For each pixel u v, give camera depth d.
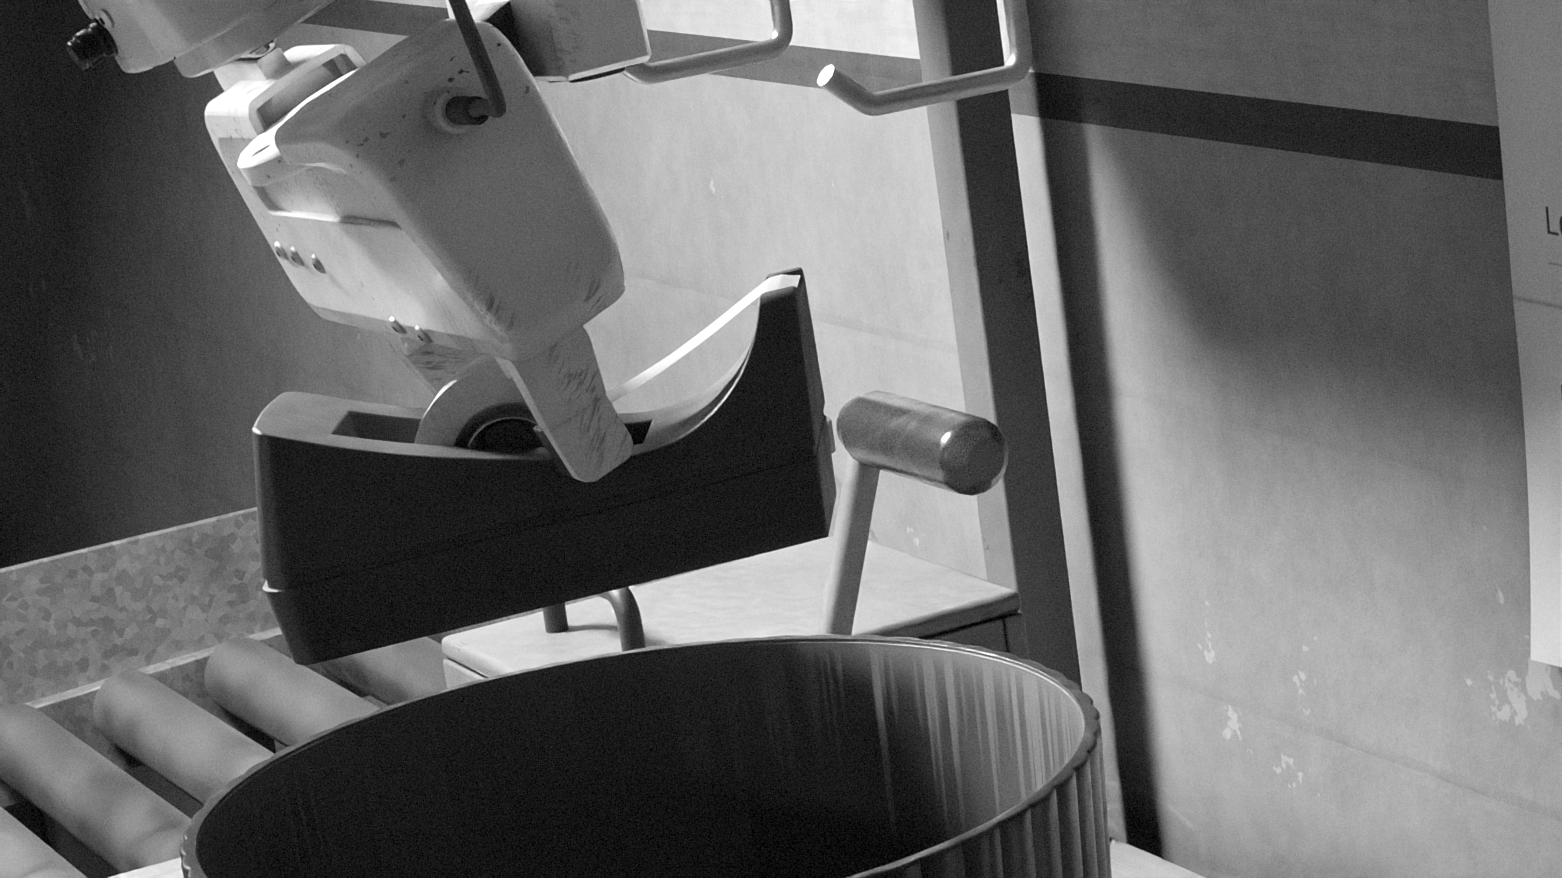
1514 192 1.551
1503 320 1.582
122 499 3.490
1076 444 1.921
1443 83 1.583
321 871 1.153
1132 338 1.851
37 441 3.718
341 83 0.997
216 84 2.995
